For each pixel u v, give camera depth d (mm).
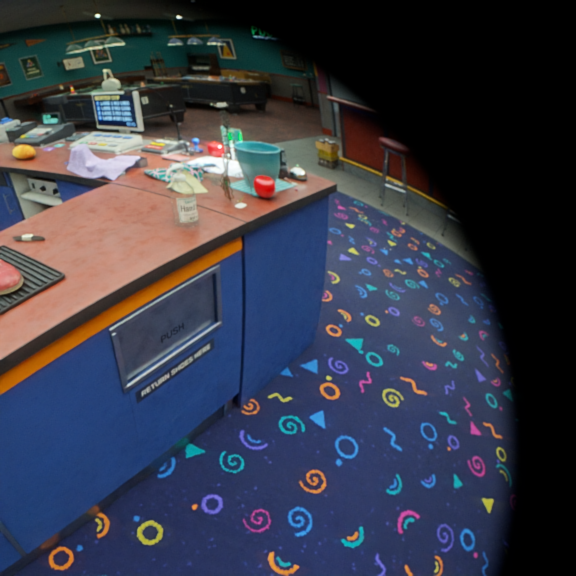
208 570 1396
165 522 1555
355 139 2741
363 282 2035
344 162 3156
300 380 1751
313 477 1465
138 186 1371
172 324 1202
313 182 1185
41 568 1579
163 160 1545
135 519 1597
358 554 1224
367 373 1654
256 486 1526
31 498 1315
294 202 1100
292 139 4211
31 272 1094
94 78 7767
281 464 1544
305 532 1353
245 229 1062
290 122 5058
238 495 1528
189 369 1368
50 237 1233
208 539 1464
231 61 7222
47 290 1036
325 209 1267
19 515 1334
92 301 957
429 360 1562
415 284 1909
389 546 1186
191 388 1442
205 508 1540
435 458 1283
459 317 1638
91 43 4448
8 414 1063
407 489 1274
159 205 1221
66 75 7433
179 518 1547
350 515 1321
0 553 1405
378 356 1688
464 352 1495
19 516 1337
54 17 5161
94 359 1108
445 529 1102
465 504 1105
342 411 1587
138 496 1651
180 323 1219
